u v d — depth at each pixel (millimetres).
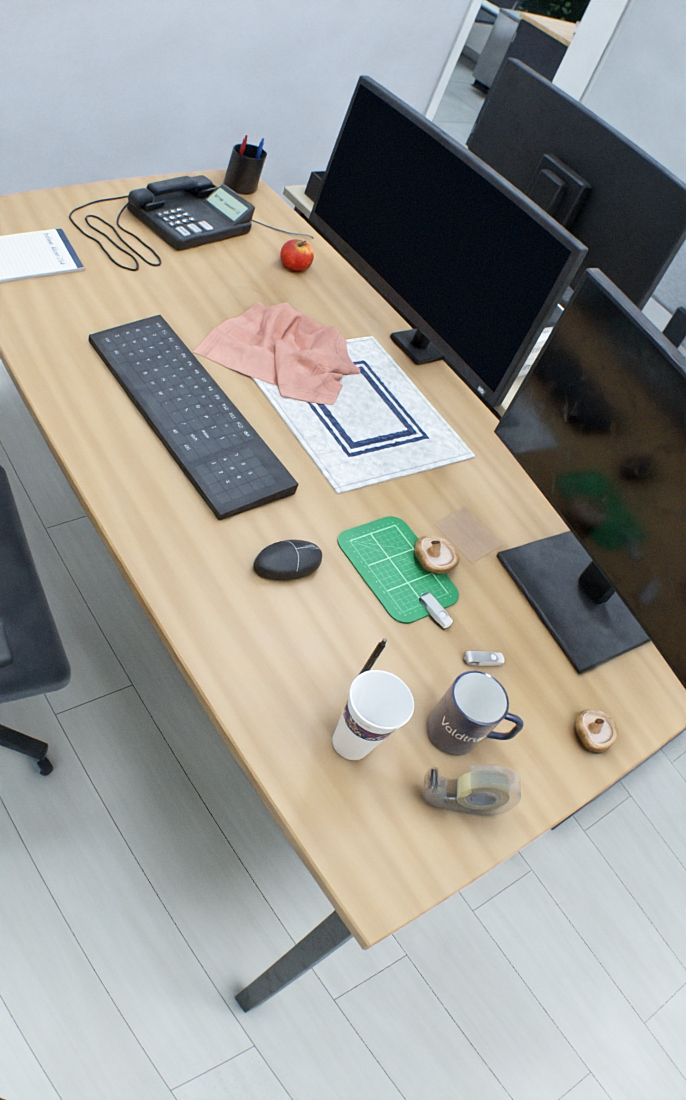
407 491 1488
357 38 2459
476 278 1409
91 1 1900
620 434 1243
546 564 1460
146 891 1681
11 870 1622
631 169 1466
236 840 1806
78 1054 1434
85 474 1317
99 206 1778
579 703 1315
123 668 1980
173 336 1531
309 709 1181
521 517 1531
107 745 1854
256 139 2610
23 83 1999
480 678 1182
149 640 2045
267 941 1686
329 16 2333
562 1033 1704
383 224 1538
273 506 1383
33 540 2118
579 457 1322
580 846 2017
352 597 1318
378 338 1736
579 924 1885
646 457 1212
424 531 1442
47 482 2239
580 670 1343
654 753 2144
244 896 1733
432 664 1283
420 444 1565
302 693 1193
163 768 1860
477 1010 1698
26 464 2255
